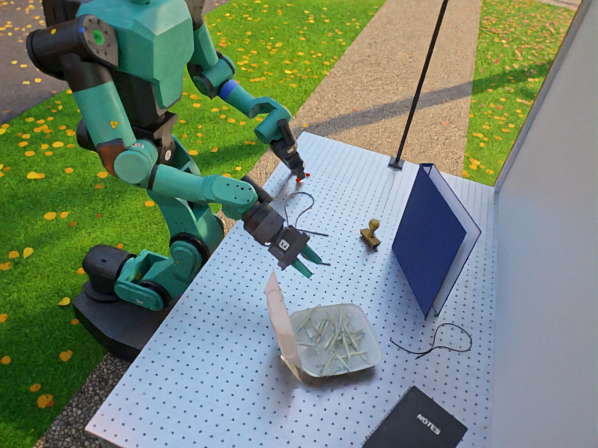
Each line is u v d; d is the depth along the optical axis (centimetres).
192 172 143.3
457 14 628.9
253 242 139.4
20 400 164.2
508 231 144.0
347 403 103.8
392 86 414.3
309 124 342.8
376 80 420.0
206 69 144.9
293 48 455.2
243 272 129.8
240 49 437.0
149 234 236.5
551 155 124.6
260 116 343.3
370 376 109.7
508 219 148.7
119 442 91.2
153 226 241.2
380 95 396.6
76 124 305.7
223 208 117.1
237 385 104.4
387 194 166.4
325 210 155.1
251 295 124.1
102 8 101.9
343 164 177.7
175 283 165.5
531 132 154.6
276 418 99.1
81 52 91.8
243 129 326.2
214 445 93.2
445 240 113.5
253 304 121.7
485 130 371.9
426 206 122.2
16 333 184.3
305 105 365.2
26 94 327.6
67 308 196.6
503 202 163.1
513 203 148.9
